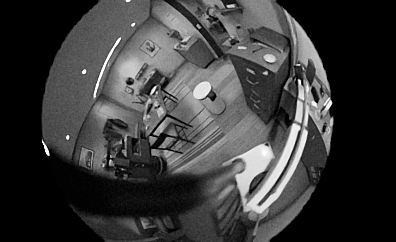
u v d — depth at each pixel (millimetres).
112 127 2507
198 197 79
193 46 1795
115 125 2666
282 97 495
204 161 1493
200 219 170
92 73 1111
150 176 2019
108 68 2118
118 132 2608
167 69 3457
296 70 171
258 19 282
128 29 1302
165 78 3354
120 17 540
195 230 149
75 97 736
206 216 167
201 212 184
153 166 1839
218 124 1577
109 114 2689
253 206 160
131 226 718
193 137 1840
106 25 425
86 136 1463
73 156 778
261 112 922
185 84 2728
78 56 326
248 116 1250
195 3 1946
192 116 2061
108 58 1568
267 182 176
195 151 1688
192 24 1256
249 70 547
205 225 148
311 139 184
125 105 3744
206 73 2267
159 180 69
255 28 436
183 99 2507
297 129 152
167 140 1613
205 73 2294
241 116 1334
